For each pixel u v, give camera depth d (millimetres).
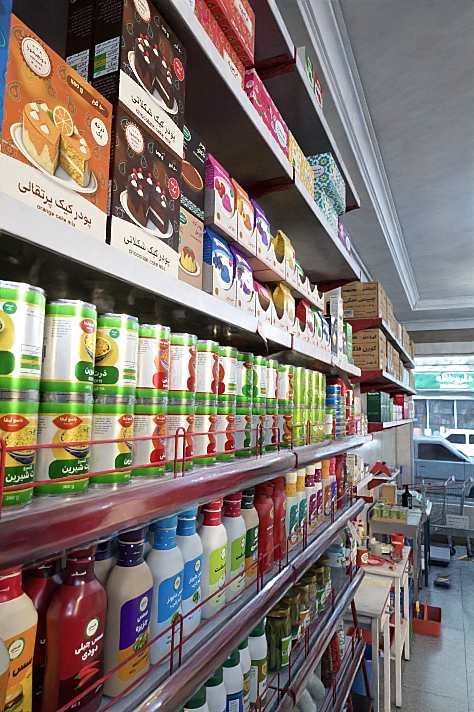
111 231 593
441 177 3132
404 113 2471
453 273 5268
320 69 1972
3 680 442
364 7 1829
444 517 6691
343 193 1767
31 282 598
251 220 1011
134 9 646
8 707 504
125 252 617
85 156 560
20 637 519
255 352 1219
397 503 5582
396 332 4331
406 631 3562
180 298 696
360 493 4362
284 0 1644
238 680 909
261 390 1052
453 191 3325
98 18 642
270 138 1073
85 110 562
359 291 3363
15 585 525
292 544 1243
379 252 4216
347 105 2316
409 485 7049
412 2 1802
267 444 1043
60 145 523
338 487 1797
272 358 1421
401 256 4620
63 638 540
